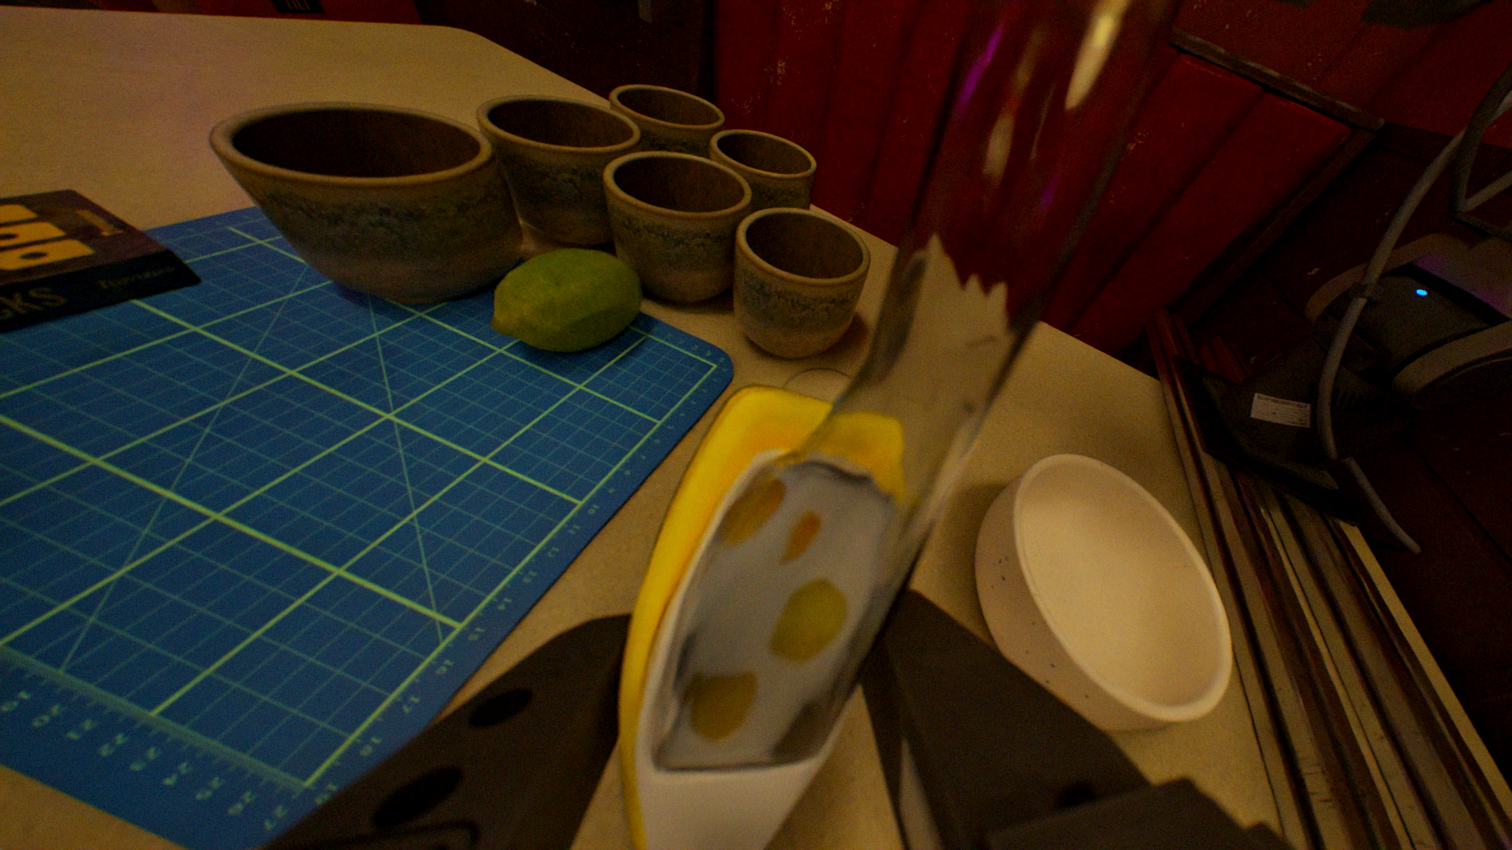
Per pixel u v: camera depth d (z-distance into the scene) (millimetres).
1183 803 55
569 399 217
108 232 184
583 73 1132
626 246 253
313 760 119
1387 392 279
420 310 226
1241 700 221
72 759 108
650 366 247
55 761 107
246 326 193
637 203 231
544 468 190
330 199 173
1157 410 394
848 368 302
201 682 122
